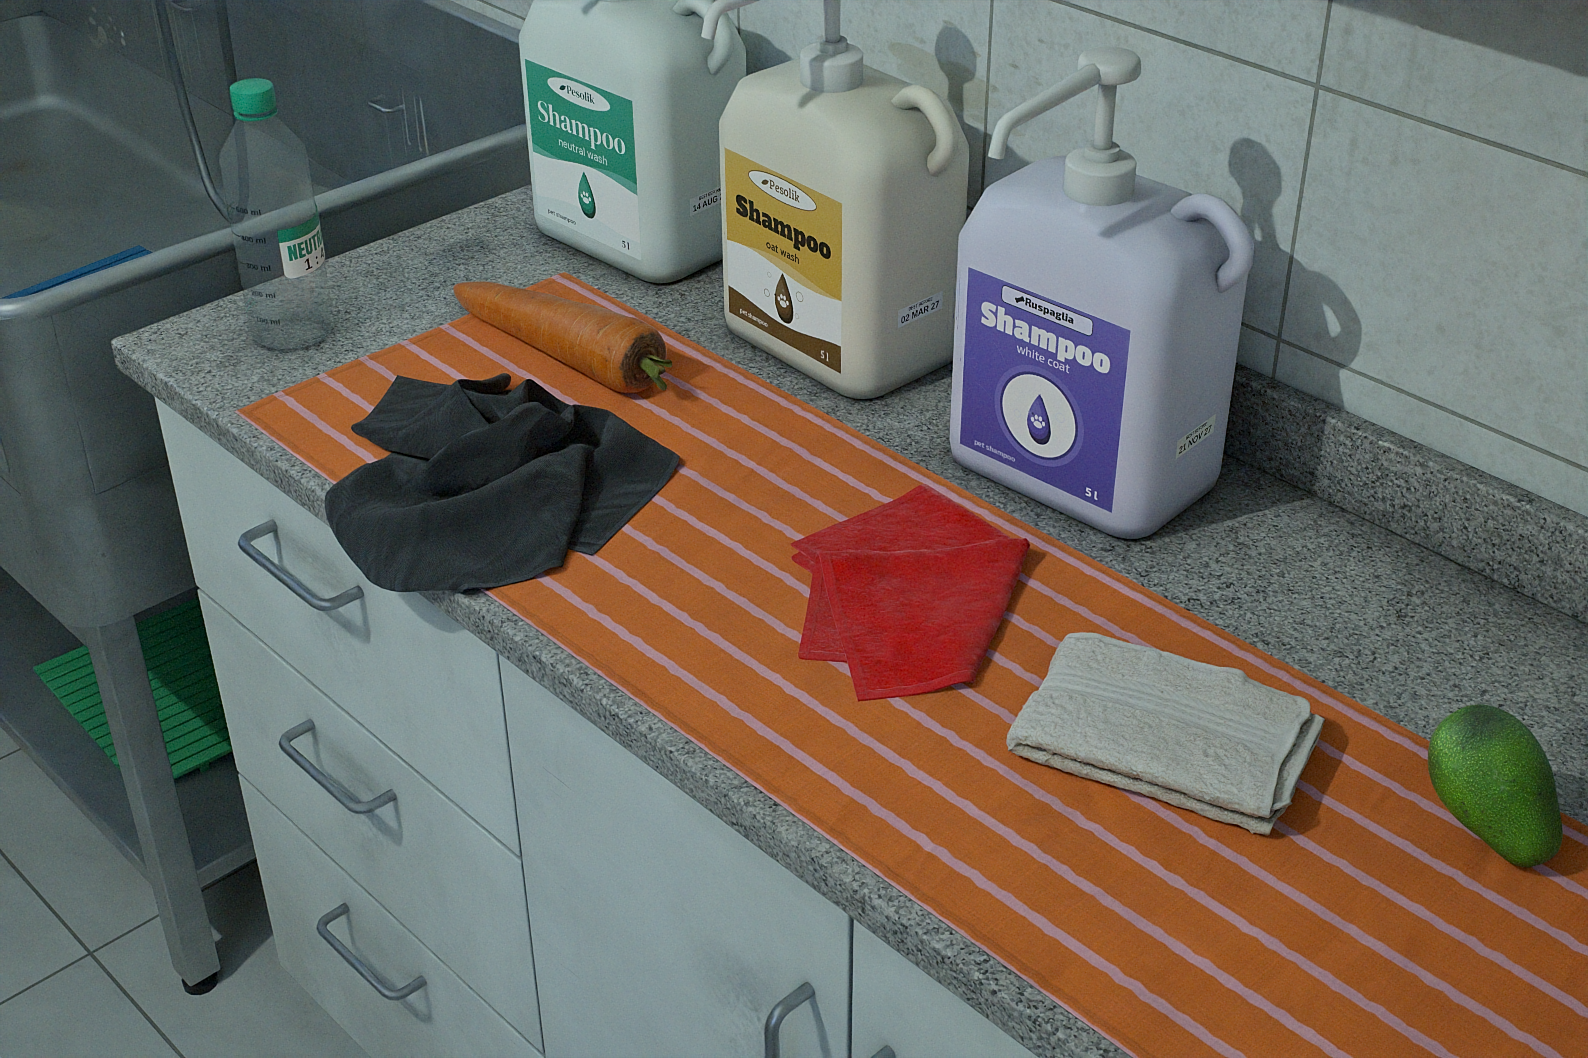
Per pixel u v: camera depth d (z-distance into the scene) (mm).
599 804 1405
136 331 1698
